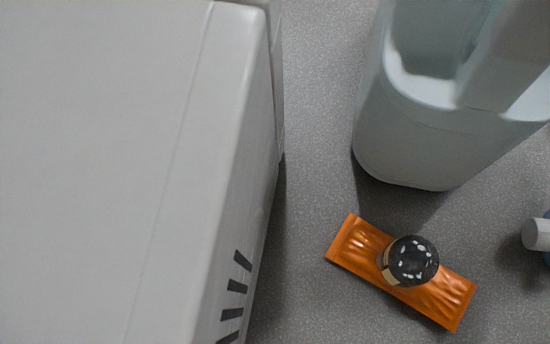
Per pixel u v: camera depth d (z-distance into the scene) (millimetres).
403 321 428
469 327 426
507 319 428
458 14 282
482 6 267
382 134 364
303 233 451
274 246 448
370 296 435
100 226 183
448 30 292
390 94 312
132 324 172
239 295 303
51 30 207
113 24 207
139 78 200
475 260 442
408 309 431
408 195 460
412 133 331
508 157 470
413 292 421
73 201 186
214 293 204
